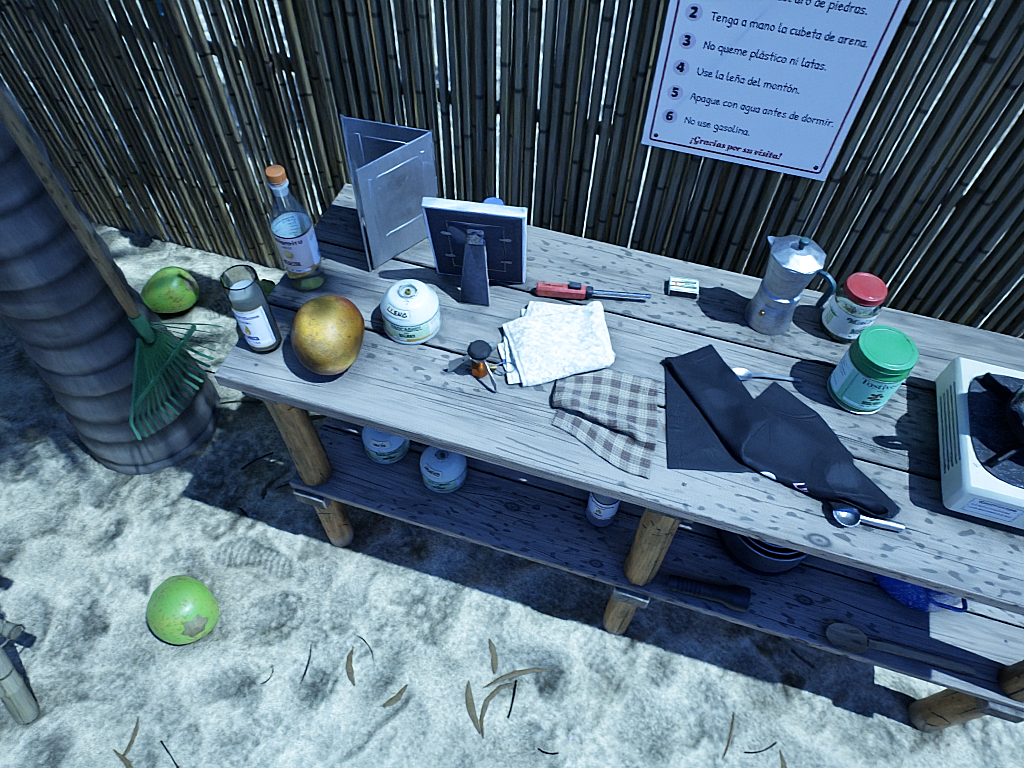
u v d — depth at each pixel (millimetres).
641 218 1468
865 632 1465
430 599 1846
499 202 1366
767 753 1653
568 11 1178
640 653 1780
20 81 2171
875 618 1483
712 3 1079
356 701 1700
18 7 1943
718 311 1364
